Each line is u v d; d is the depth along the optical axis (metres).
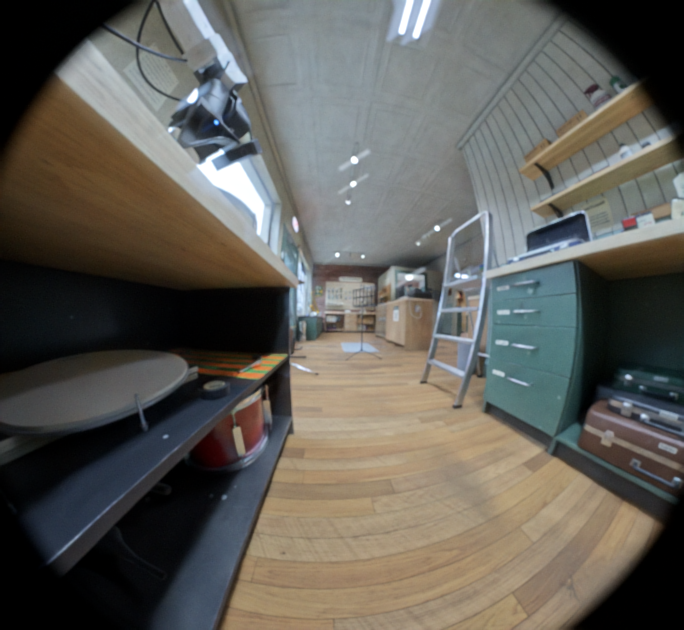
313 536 0.251
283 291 0.645
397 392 1.134
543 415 0.402
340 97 0.903
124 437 0.101
